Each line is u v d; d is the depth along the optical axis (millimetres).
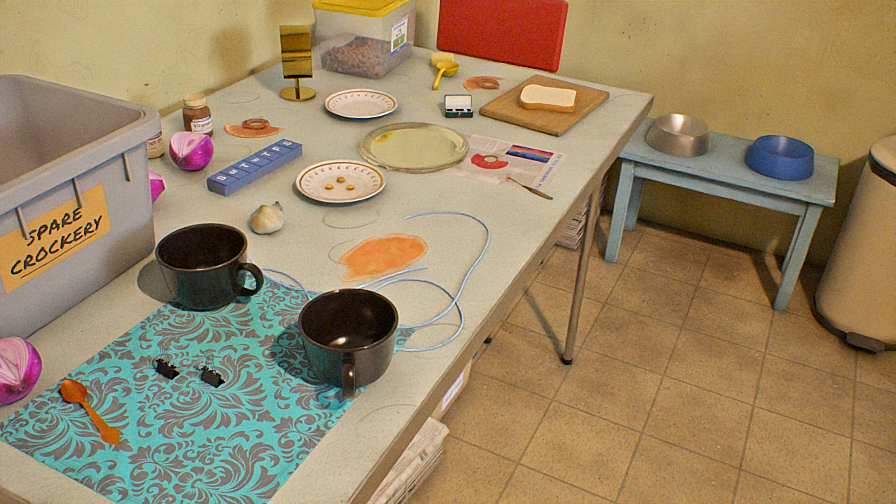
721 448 1760
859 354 2068
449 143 1363
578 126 1454
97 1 1280
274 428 772
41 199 826
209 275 881
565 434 1778
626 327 2128
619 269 2374
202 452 742
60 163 821
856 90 2135
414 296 973
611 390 1910
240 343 881
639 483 1664
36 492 696
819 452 1761
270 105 1482
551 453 1727
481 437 1760
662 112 2424
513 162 1311
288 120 1425
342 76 1632
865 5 2024
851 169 2245
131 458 733
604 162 1328
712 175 2087
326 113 1460
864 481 1694
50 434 754
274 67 1663
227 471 724
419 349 882
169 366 822
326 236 1086
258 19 1663
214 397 806
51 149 1056
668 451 1746
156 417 779
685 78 2338
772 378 1971
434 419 1625
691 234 2570
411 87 1593
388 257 1046
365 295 853
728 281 2341
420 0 2312
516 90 1558
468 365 1852
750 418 1846
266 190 1194
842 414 1870
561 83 1603
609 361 2003
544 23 1968
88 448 741
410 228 1114
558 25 1954
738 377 1970
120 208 943
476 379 1925
